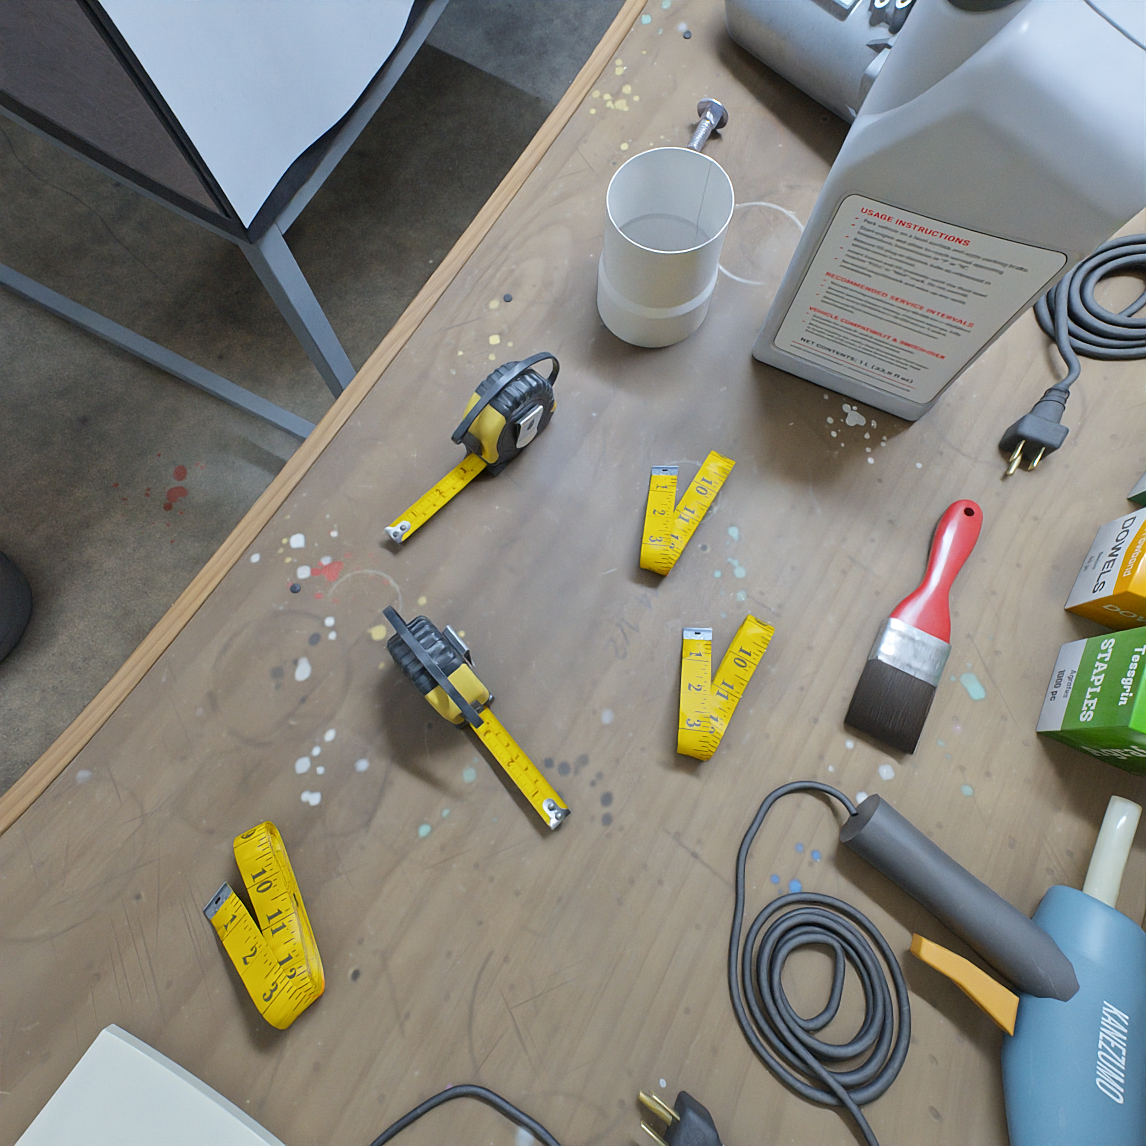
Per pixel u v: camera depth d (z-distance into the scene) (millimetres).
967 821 456
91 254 1724
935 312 443
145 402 1607
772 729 474
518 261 594
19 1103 428
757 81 645
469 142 1822
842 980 424
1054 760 467
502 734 467
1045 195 364
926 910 442
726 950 436
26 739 1389
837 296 466
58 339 1656
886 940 437
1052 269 393
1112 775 465
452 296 584
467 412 487
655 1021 425
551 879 448
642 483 531
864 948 428
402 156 1811
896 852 420
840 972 425
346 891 449
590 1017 426
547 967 434
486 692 456
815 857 450
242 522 527
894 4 555
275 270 764
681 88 645
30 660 1434
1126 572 459
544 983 432
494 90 1869
